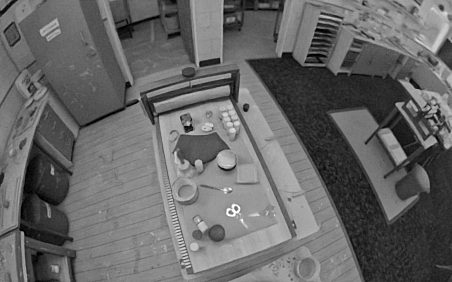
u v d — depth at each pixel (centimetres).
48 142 118.1
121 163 165.7
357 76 257.2
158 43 263.4
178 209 74.9
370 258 141.4
